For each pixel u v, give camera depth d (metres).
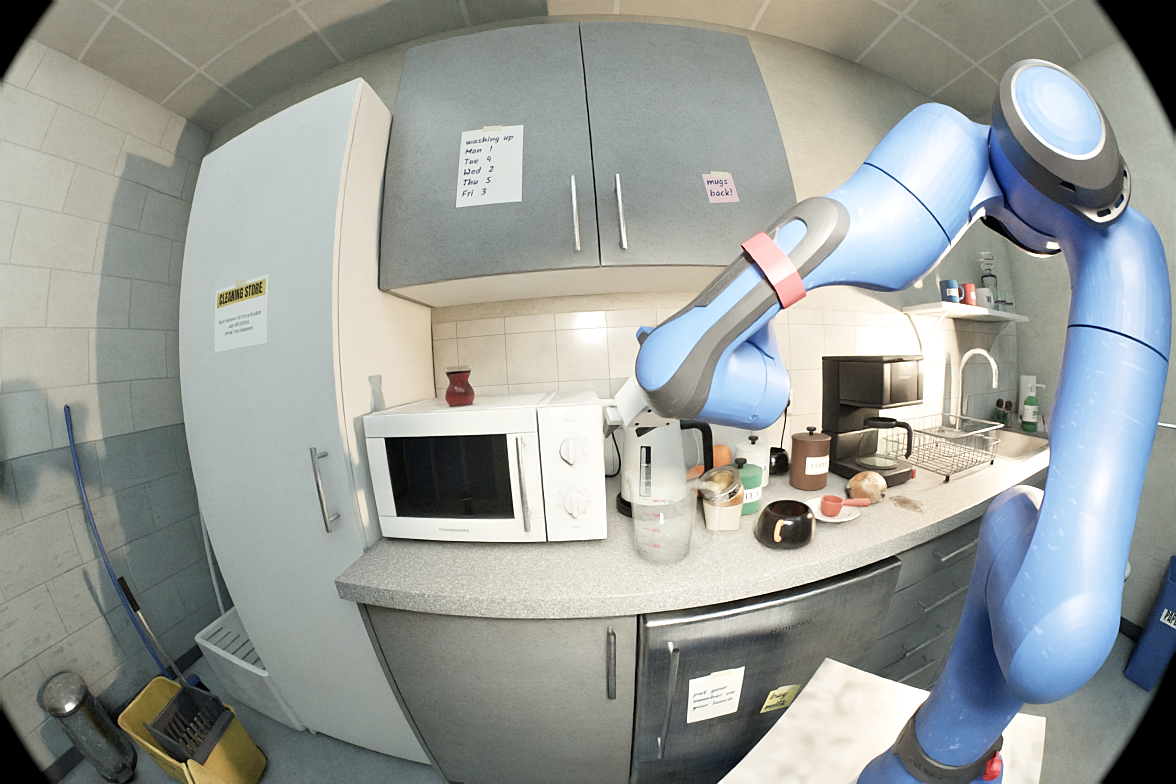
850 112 0.974
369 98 0.588
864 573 0.497
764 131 0.696
